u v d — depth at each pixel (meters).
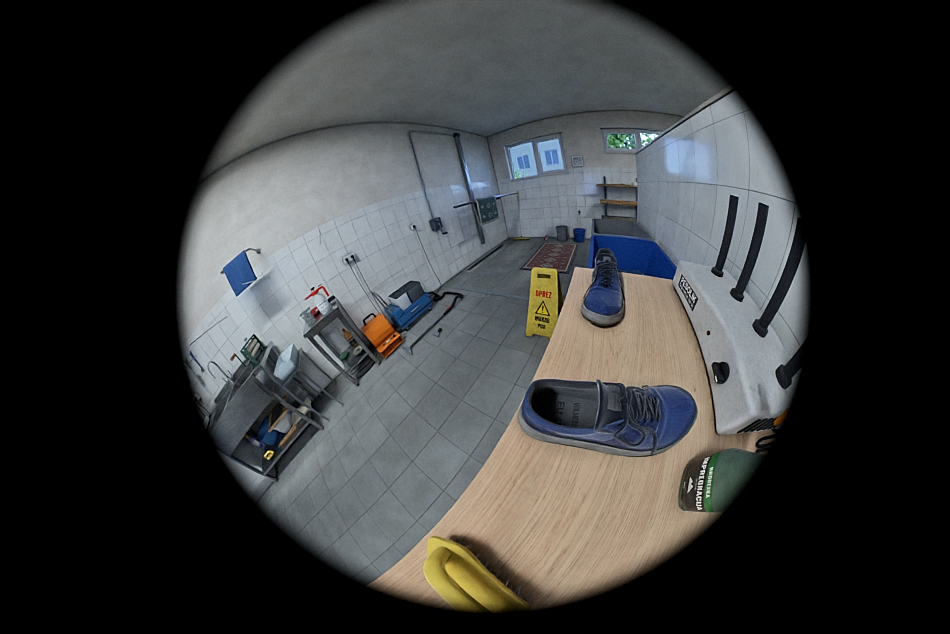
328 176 1.001
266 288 0.677
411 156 1.789
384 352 1.615
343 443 0.718
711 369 0.122
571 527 0.063
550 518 0.083
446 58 0.513
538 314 1.358
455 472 0.637
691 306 0.234
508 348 1.422
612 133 1.776
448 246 2.794
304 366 1.036
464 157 2.551
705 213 0.292
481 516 0.099
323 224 1.134
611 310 0.309
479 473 0.158
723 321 0.120
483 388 1.141
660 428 0.101
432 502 0.458
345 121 0.804
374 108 0.872
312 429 0.742
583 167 2.498
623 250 1.086
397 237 1.981
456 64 0.624
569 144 2.332
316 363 1.174
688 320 0.247
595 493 0.095
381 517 0.292
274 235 0.677
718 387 0.089
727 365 0.083
